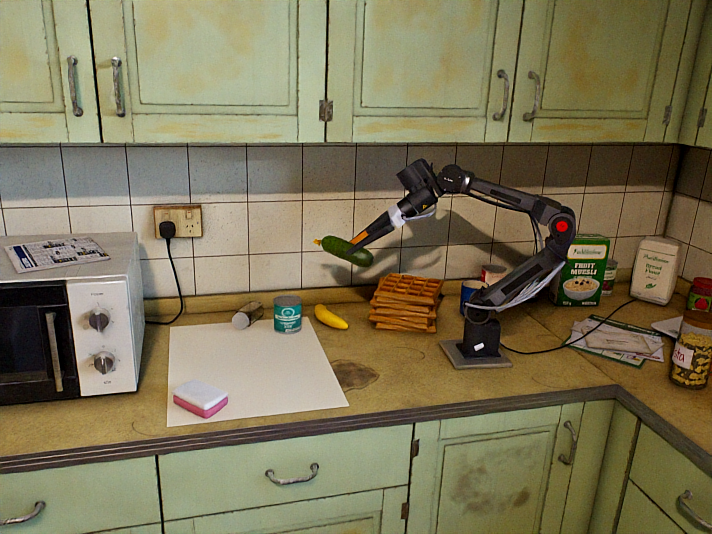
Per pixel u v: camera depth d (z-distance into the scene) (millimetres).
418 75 1372
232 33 1244
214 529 1303
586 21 1432
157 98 1249
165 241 1666
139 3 1184
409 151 1759
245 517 1313
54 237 1473
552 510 1551
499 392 1394
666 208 2063
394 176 1773
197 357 1495
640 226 2060
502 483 1477
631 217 2038
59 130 1221
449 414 1350
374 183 1765
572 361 1550
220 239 1703
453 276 1937
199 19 1220
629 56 1491
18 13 1139
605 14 1438
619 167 1960
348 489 1359
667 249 1876
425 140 1426
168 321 1686
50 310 1210
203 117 1283
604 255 1842
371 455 1344
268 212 1713
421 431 1357
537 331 1712
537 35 1410
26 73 1174
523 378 1459
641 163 1976
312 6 1264
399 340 1627
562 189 1933
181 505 1261
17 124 1198
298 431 1263
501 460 1451
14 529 1181
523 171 1876
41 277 1223
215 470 1253
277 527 1351
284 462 1291
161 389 1354
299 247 1771
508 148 1837
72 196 1566
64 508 1194
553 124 1498
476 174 1838
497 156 1836
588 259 1841
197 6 1211
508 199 1394
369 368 1476
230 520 1305
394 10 1311
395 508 1413
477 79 1411
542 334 1695
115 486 1206
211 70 1258
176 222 1626
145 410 1274
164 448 1196
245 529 1324
